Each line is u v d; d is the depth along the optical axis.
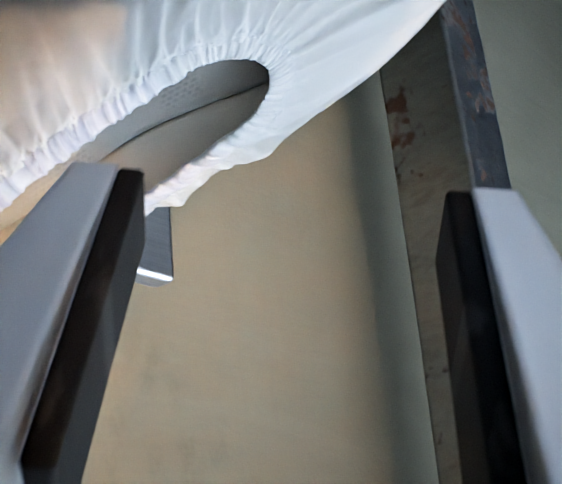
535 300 0.063
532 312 0.062
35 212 0.070
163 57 0.269
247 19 0.273
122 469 0.415
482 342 0.062
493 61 0.872
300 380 0.526
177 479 0.437
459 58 0.597
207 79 0.320
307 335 0.542
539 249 0.069
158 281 0.403
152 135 0.322
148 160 0.320
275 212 0.554
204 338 0.479
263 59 0.287
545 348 0.058
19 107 0.263
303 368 0.531
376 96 0.685
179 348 0.464
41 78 0.262
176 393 0.454
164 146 0.321
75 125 0.270
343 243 0.597
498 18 0.917
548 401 0.054
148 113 0.319
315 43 0.291
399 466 0.571
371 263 0.614
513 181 0.823
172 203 0.313
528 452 0.053
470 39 0.620
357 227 0.614
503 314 0.063
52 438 0.053
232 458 0.468
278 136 0.319
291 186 0.574
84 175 0.075
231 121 0.323
